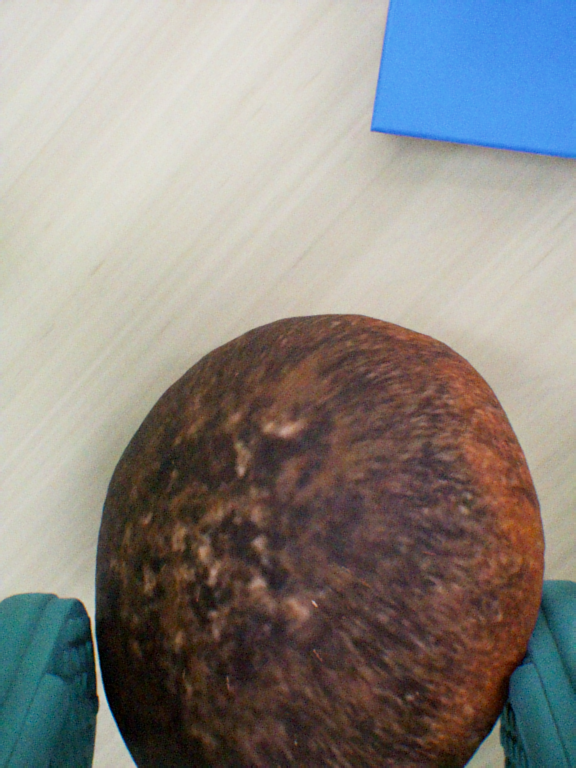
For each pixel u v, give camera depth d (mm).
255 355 154
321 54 173
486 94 157
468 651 131
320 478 136
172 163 181
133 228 184
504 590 133
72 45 181
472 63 157
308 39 173
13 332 191
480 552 132
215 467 145
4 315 191
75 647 153
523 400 176
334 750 132
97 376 189
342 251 178
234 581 138
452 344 177
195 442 150
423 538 131
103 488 192
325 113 175
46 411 192
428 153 173
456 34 157
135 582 151
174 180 181
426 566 131
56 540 195
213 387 155
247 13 175
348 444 137
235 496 141
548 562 179
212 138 179
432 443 136
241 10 175
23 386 192
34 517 196
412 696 130
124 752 200
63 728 143
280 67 175
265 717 134
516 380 176
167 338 186
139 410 189
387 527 132
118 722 157
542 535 141
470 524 133
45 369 191
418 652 130
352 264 178
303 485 137
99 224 185
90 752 160
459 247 174
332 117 175
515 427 177
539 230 171
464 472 135
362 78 173
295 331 155
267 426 143
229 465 144
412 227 175
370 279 178
